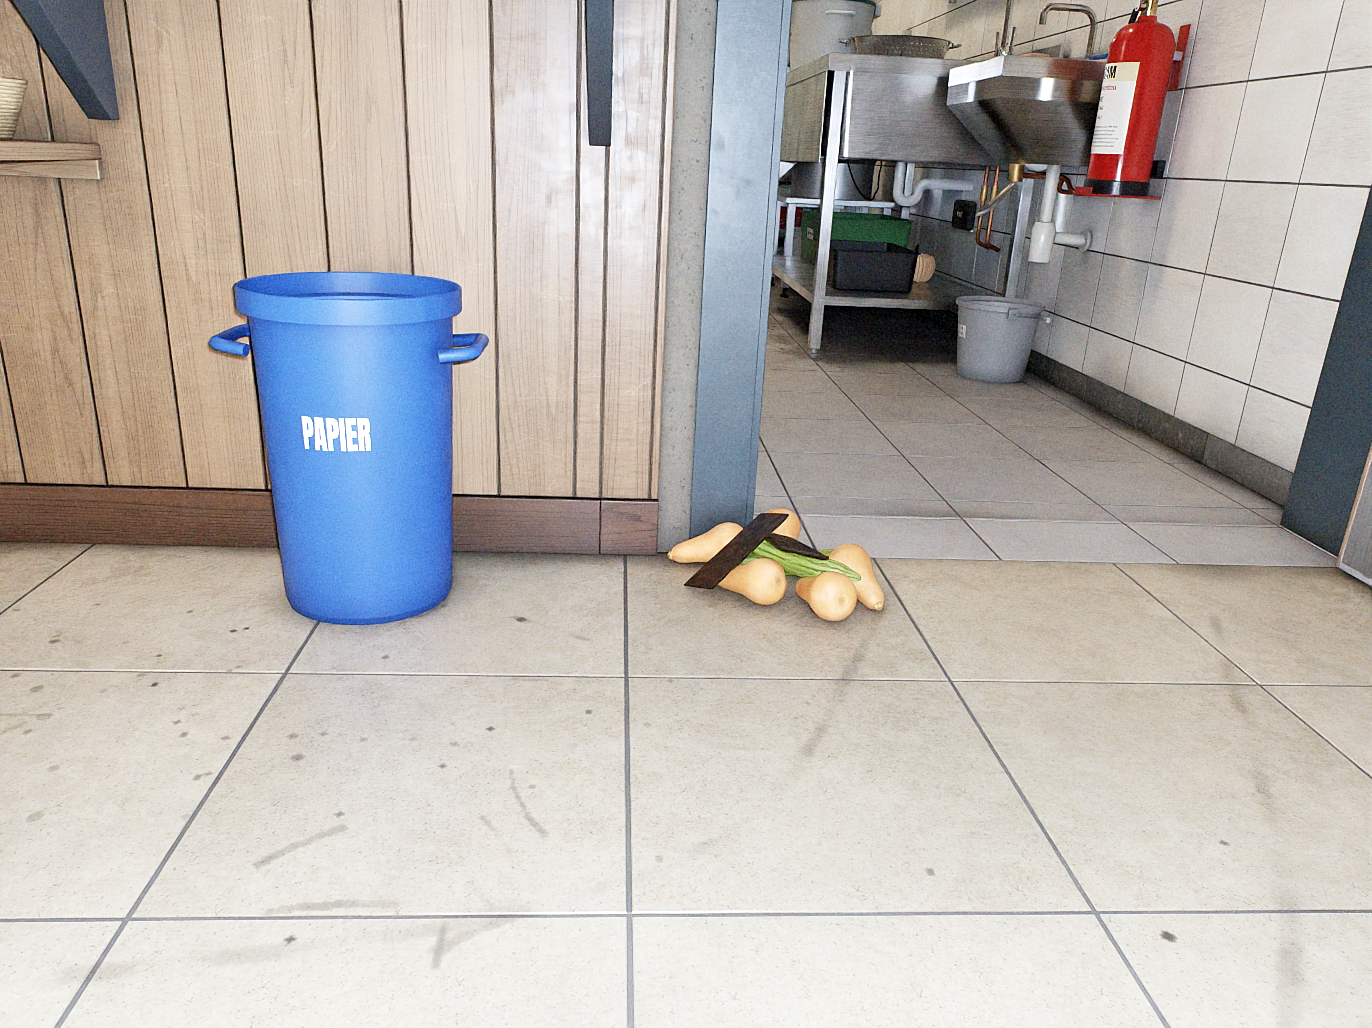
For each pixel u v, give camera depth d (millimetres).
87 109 1274
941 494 1935
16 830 886
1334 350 1727
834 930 819
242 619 1292
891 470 2072
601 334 1447
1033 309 2905
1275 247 2010
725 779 1010
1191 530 1806
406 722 1081
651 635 1305
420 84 1319
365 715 1091
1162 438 2394
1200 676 1272
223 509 1495
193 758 1000
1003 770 1050
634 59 1325
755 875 877
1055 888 880
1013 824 964
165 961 754
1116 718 1163
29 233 1352
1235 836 963
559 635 1293
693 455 1522
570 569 1499
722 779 1010
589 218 1391
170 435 1458
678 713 1125
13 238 1353
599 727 1090
